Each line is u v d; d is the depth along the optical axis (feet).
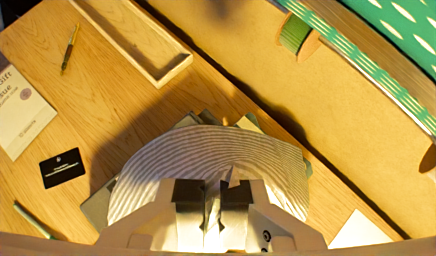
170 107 2.023
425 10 0.590
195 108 2.032
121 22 2.241
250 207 0.315
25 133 1.861
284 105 1.978
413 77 0.685
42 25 2.217
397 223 1.869
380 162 1.624
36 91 1.987
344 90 1.483
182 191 0.335
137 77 2.089
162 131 1.959
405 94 0.758
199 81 2.107
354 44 0.785
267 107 2.151
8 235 0.202
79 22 2.241
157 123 1.976
